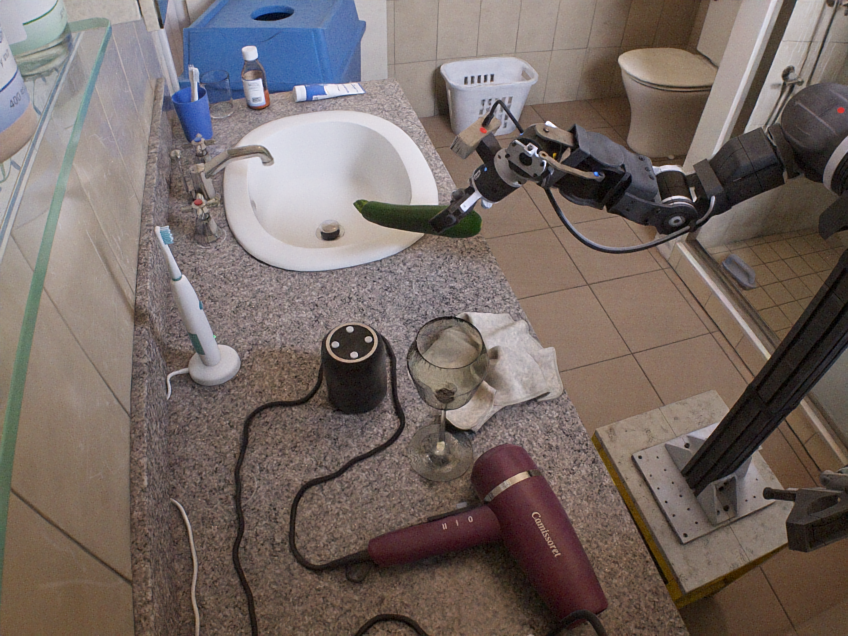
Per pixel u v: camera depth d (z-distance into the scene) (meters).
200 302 0.698
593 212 2.399
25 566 0.343
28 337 0.197
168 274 0.915
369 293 0.901
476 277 0.931
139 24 1.076
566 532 0.590
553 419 0.763
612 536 0.658
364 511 0.671
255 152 0.991
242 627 0.576
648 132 2.600
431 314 0.877
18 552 0.340
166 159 1.075
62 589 0.385
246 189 1.051
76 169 0.611
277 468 0.702
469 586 0.617
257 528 0.651
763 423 0.852
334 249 0.949
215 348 0.758
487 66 2.692
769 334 1.839
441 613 0.597
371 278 0.922
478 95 2.526
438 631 0.584
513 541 0.598
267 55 1.588
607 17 2.701
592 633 0.585
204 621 0.577
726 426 0.953
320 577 0.617
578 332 1.963
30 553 0.355
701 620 1.347
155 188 0.934
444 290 0.910
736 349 1.924
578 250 2.236
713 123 1.791
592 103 3.027
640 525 1.077
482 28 2.575
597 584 0.565
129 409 0.649
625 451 1.142
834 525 0.440
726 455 0.968
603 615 0.598
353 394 0.717
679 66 2.411
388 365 0.812
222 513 0.660
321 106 1.276
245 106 1.273
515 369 0.774
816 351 0.725
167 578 0.577
